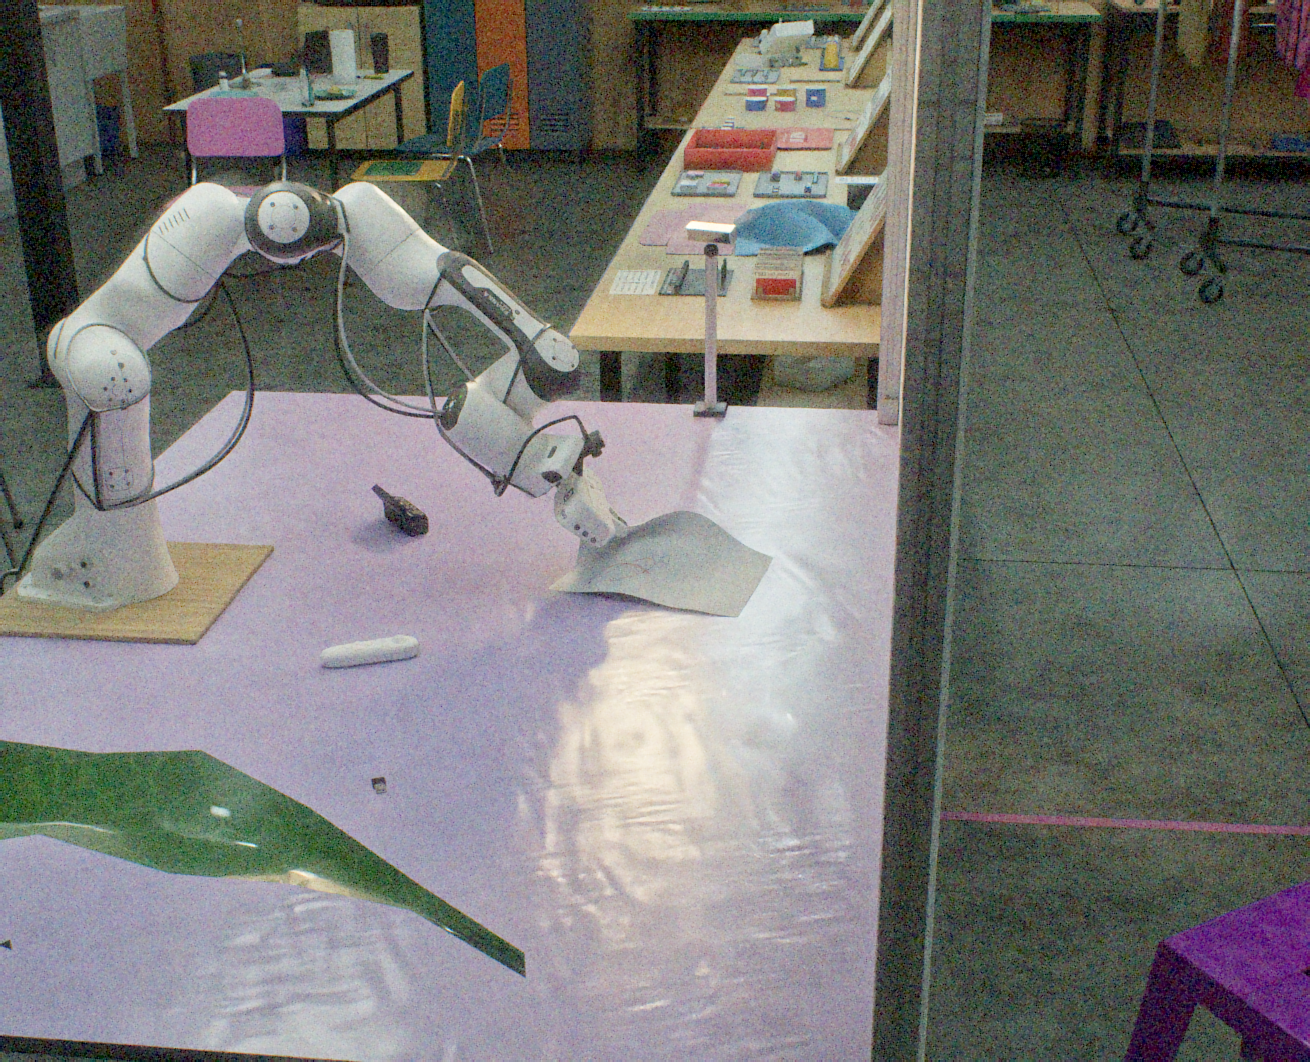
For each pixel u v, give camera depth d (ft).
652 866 6.053
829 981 5.450
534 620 7.909
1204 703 12.608
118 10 31.678
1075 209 28.296
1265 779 11.614
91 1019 5.301
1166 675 13.020
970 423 18.420
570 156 32.225
